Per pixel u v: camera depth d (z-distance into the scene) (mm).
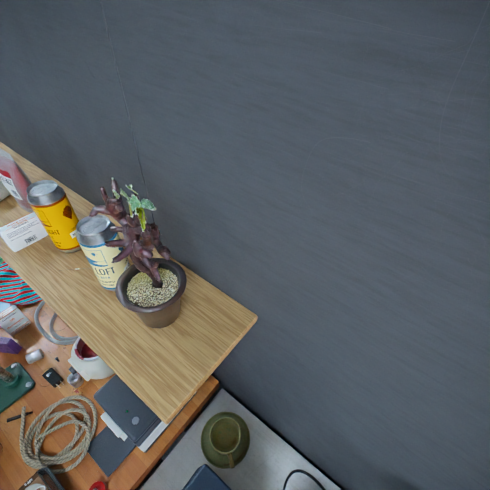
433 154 235
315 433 733
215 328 547
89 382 949
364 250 329
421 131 231
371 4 207
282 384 687
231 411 943
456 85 203
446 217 255
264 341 618
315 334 484
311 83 263
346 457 696
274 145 325
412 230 281
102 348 511
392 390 441
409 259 300
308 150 302
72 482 772
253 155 351
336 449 707
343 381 513
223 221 465
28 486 730
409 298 328
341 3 217
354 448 640
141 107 431
